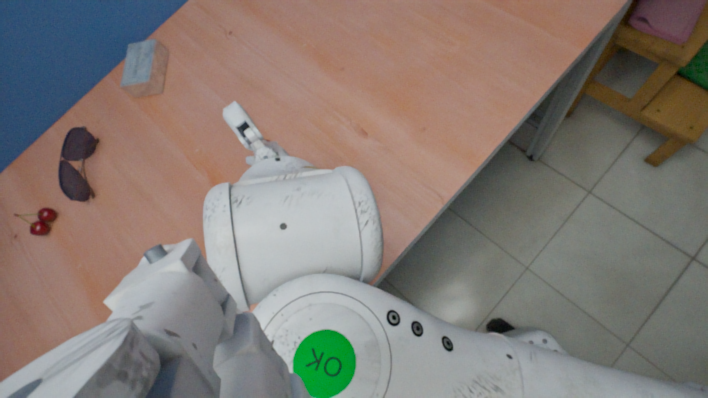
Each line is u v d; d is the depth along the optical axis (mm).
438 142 577
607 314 1104
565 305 1134
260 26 735
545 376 210
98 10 696
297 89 665
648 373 1038
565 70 578
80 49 714
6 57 641
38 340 604
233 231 199
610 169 1239
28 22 634
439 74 617
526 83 580
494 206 1276
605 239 1172
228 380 58
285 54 698
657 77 962
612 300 1113
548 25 606
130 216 648
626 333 1079
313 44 692
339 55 672
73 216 673
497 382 200
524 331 832
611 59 1366
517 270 1194
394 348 183
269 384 59
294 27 716
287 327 176
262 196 210
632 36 905
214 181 636
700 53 1069
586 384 214
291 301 179
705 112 1023
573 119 1320
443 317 1192
